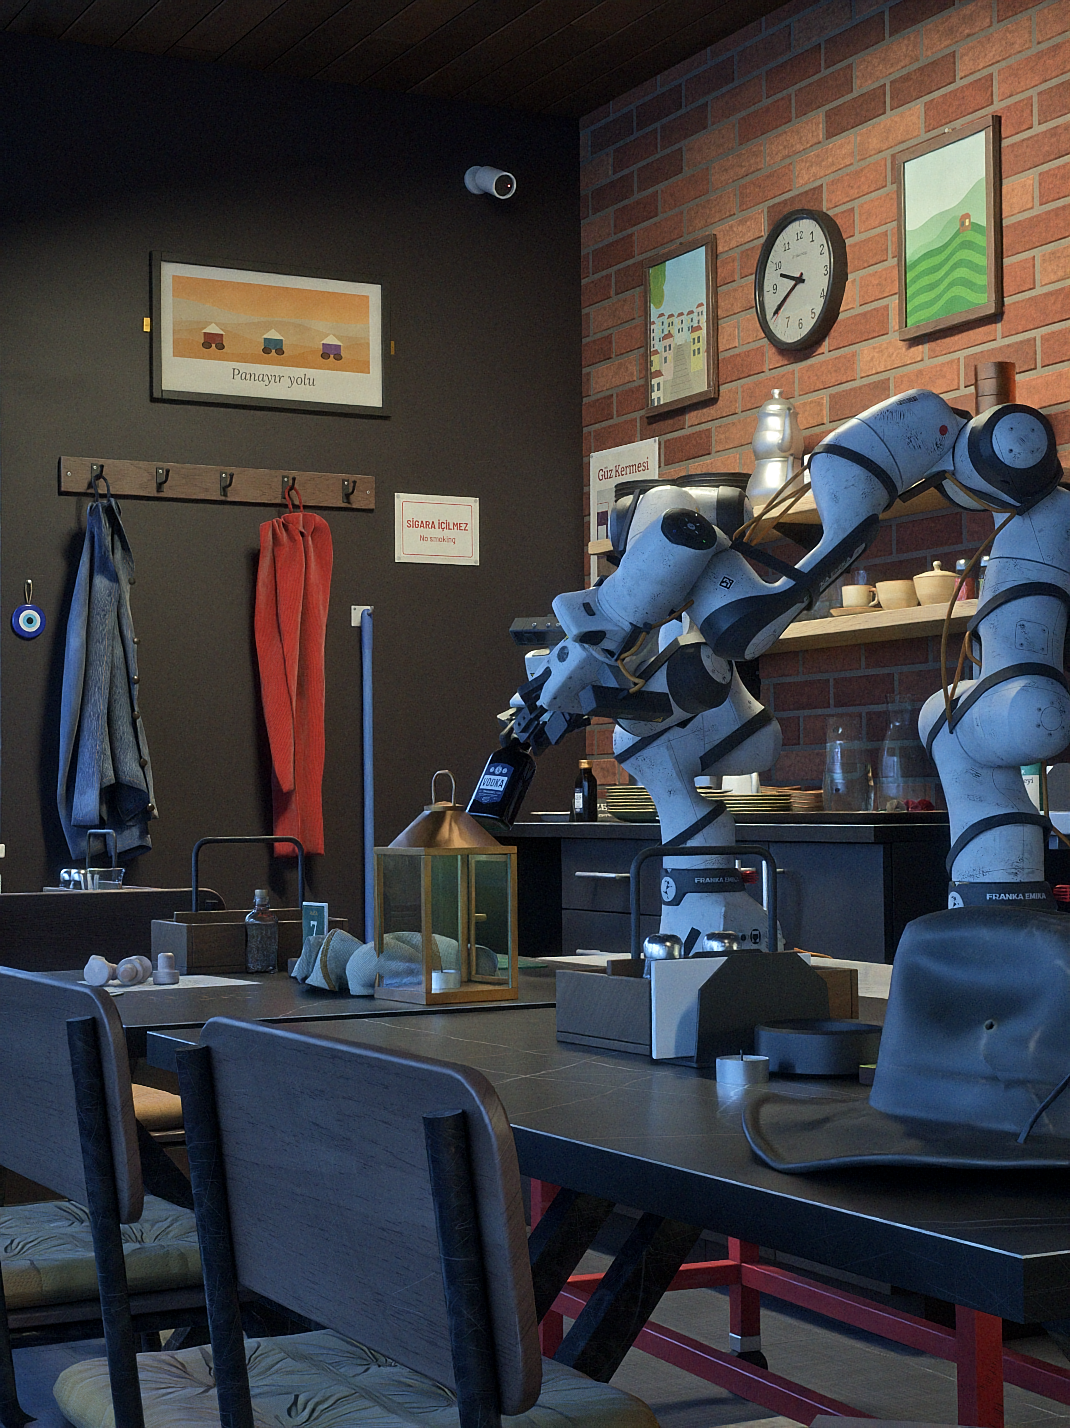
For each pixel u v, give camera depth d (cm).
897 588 439.0
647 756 343.2
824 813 408.0
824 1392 367.8
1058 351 426.5
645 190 560.0
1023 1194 117.1
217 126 543.2
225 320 540.9
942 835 399.9
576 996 192.2
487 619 571.4
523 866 561.9
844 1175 123.5
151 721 529.7
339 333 554.5
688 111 542.5
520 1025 208.9
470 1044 192.7
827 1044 166.1
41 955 336.4
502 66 547.9
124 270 531.0
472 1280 104.4
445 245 570.1
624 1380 376.4
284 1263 128.1
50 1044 165.1
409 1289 113.1
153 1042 205.6
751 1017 176.5
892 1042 129.9
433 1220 109.7
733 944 189.4
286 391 547.4
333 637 551.8
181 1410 171.3
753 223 517.5
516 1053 185.4
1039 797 416.4
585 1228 238.4
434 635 564.4
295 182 551.9
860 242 481.5
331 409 551.7
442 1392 179.2
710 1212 123.9
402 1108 111.4
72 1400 181.5
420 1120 109.7
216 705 537.2
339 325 554.6
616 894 474.2
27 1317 224.7
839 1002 192.0
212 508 538.7
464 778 566.7
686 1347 311.3
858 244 482.1
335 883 549.5
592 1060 179.8
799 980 178.9
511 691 573.8
